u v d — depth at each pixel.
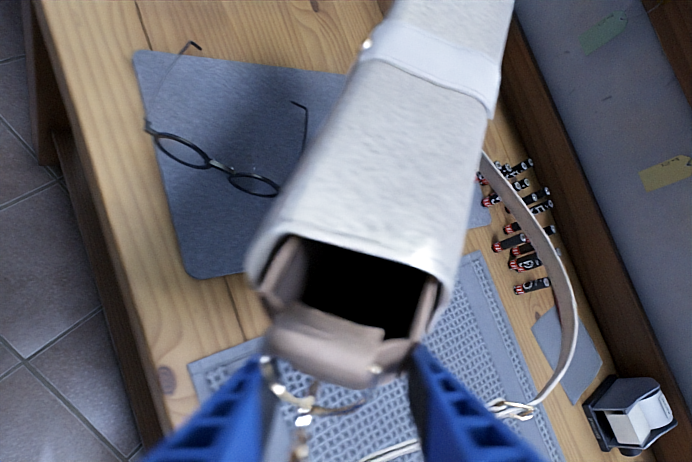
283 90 0.491
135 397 0.858
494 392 0.539
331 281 0.262
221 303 0.385
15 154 1.019
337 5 0.596
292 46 0.526
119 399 0.988
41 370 0.926
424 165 0.138
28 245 0.979
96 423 0.951
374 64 0.170
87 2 0.398
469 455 0.073
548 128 0.726
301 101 0.502
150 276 0.358
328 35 0.568
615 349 0.715
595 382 0.675
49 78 0.778
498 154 0.713
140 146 0.386
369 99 0.153
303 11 0.555
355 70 0.184
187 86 0.425
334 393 0.416
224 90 0.447
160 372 0.341
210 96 0.436
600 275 0.710
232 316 0.387
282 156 0.464
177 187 0.389
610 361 0.718
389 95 0.158
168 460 0.072
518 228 0.637
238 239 0.407
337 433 0.406
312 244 0.176
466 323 0.548
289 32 0.530
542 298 0.662
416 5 0.195
